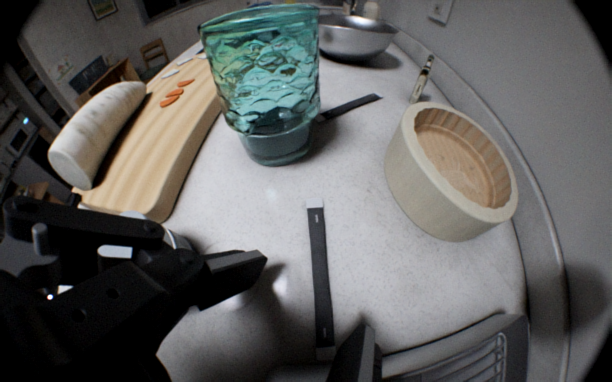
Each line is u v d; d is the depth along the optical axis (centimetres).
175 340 8.8
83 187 11.7
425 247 12.0
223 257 6.6
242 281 7.6
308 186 14.7
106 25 73.7
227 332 9.5
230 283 6.8
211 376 7.9
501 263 10.6
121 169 13.4
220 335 9.4
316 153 16.3
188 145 15.1
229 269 6.2
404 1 26.6
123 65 113.8
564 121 5.3
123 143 15.4
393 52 31.9
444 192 9.2
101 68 83.3
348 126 18.1
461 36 15.7
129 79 132.0
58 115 104.3
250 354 8.9
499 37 9.5
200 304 5.7
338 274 11.5
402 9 28.9
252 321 10.0
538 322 6.0
